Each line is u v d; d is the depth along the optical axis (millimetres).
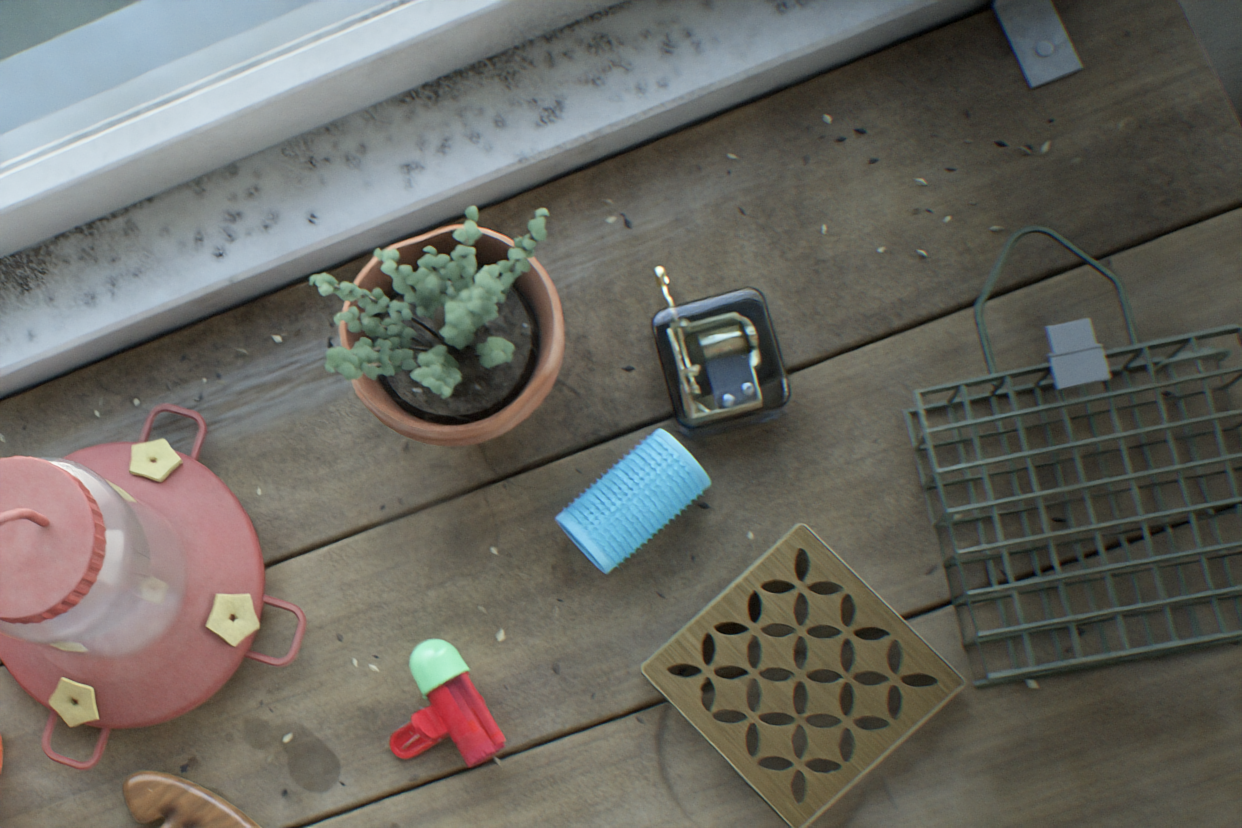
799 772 905
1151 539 883
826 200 942
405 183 964
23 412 1028
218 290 986
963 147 930
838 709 887
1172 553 878
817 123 949
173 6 898
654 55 944
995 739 886
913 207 932
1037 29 928
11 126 963
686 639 909
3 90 924
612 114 944
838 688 889
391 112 972
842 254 936
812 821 900
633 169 968
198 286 983
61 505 825
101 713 969
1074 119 920
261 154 985
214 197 988
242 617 955
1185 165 904
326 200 973
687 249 955
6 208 956
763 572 905
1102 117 917
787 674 913
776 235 945
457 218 996
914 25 939
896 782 894
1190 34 913
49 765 994
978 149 928
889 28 932
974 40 937
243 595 955
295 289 1001
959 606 896
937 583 903
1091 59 922
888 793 894
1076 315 906
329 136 978
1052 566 894
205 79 975
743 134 957
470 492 973
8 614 823
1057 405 858
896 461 915
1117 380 897
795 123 952
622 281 960
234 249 981
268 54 967
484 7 911
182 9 904
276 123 958
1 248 998
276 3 927
